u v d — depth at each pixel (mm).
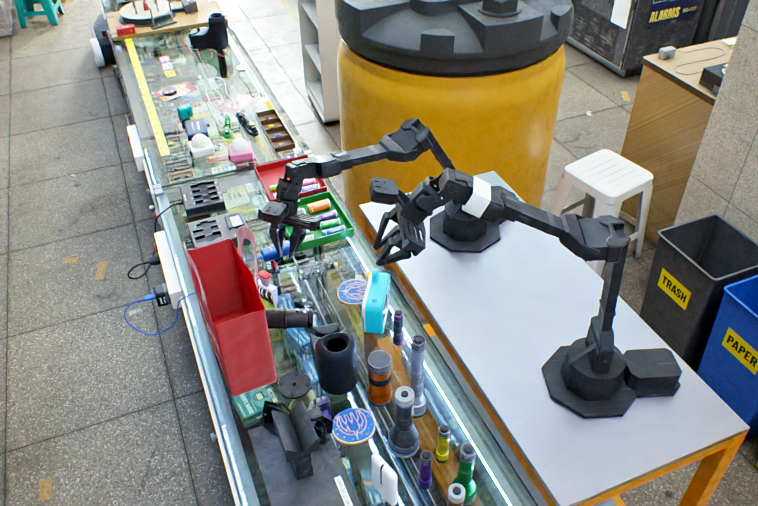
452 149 2635
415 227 1263
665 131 2976
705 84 2755
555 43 2541
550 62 2608
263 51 5031
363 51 2564
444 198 1217
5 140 4111
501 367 1600
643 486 2277
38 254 3275
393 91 2566
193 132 2219
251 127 2234
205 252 1473
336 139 4043
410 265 1885
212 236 1804
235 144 2094
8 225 3457
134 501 2272
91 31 5389
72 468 2373
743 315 2173
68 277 3143
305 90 4536
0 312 2975
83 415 2545
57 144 4062
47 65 4918
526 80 2550
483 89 2501
